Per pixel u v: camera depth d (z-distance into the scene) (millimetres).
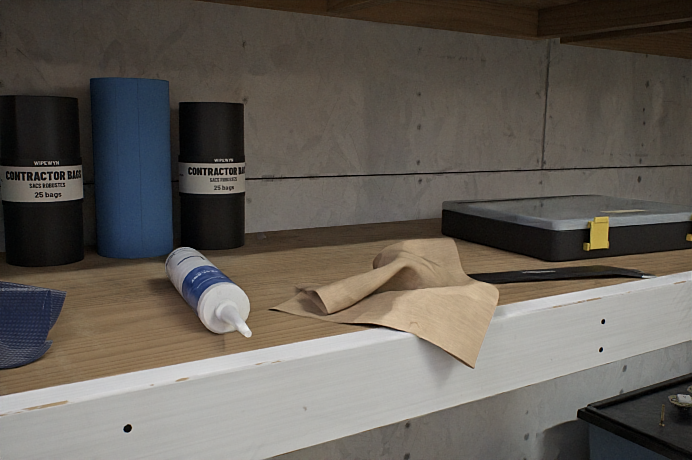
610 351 839
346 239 1214
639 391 1859
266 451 585
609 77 1790
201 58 1185
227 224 1092
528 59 1621
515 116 1623
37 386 515
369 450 1514
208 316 641
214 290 641
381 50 1388
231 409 561
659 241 1120
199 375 542
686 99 1995
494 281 876
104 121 985
